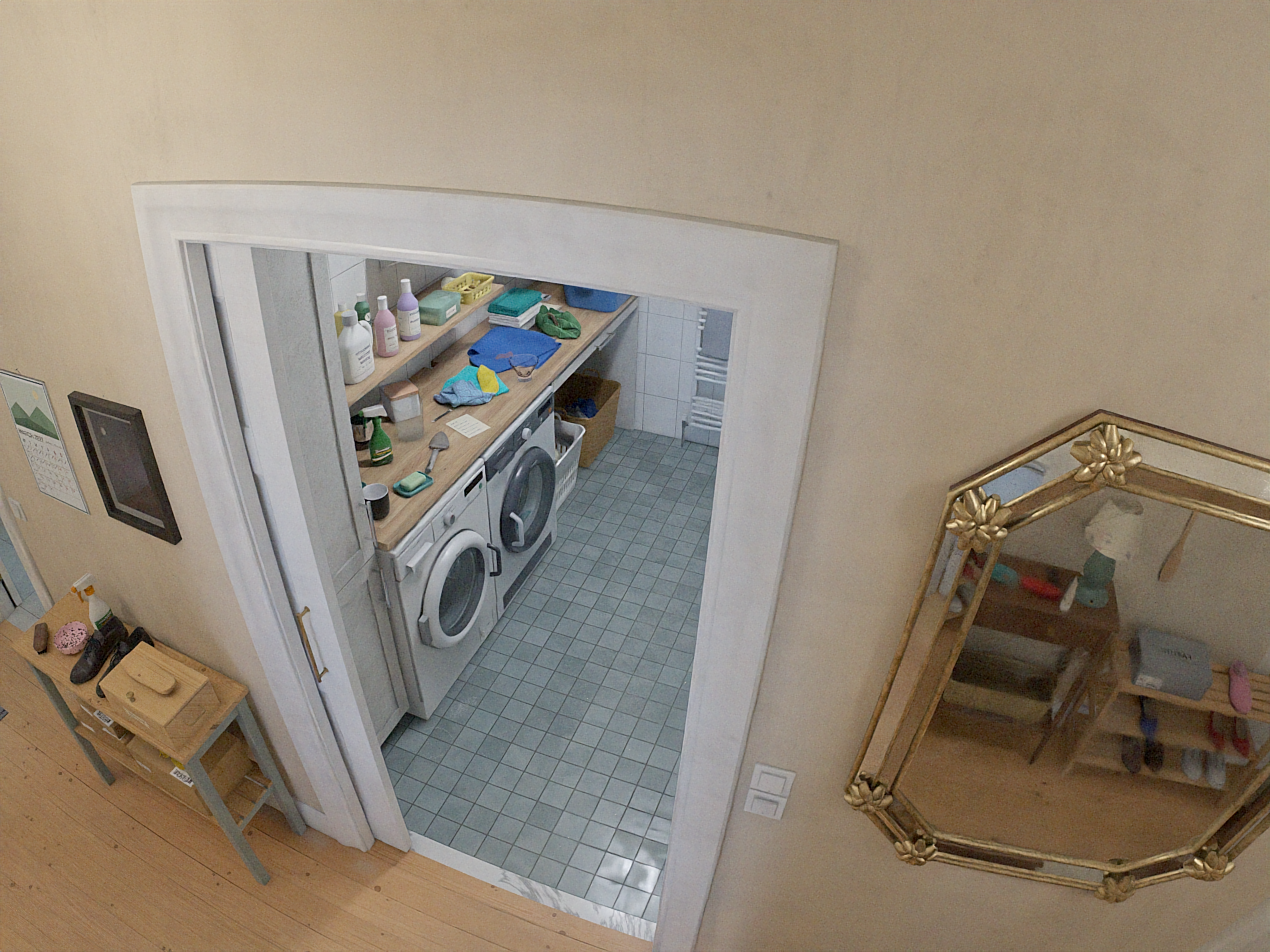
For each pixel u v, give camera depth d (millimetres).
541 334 3623
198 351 1440
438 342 3522
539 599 3602
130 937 2115
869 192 885
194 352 1444
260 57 1050
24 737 2709
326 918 2298
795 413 1057
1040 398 938
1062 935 1522
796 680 1356
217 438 1559
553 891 2456
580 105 948
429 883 2450
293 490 1655
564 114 962
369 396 3122
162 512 1785
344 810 2368
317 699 2092
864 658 1275
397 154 1074
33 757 2637
